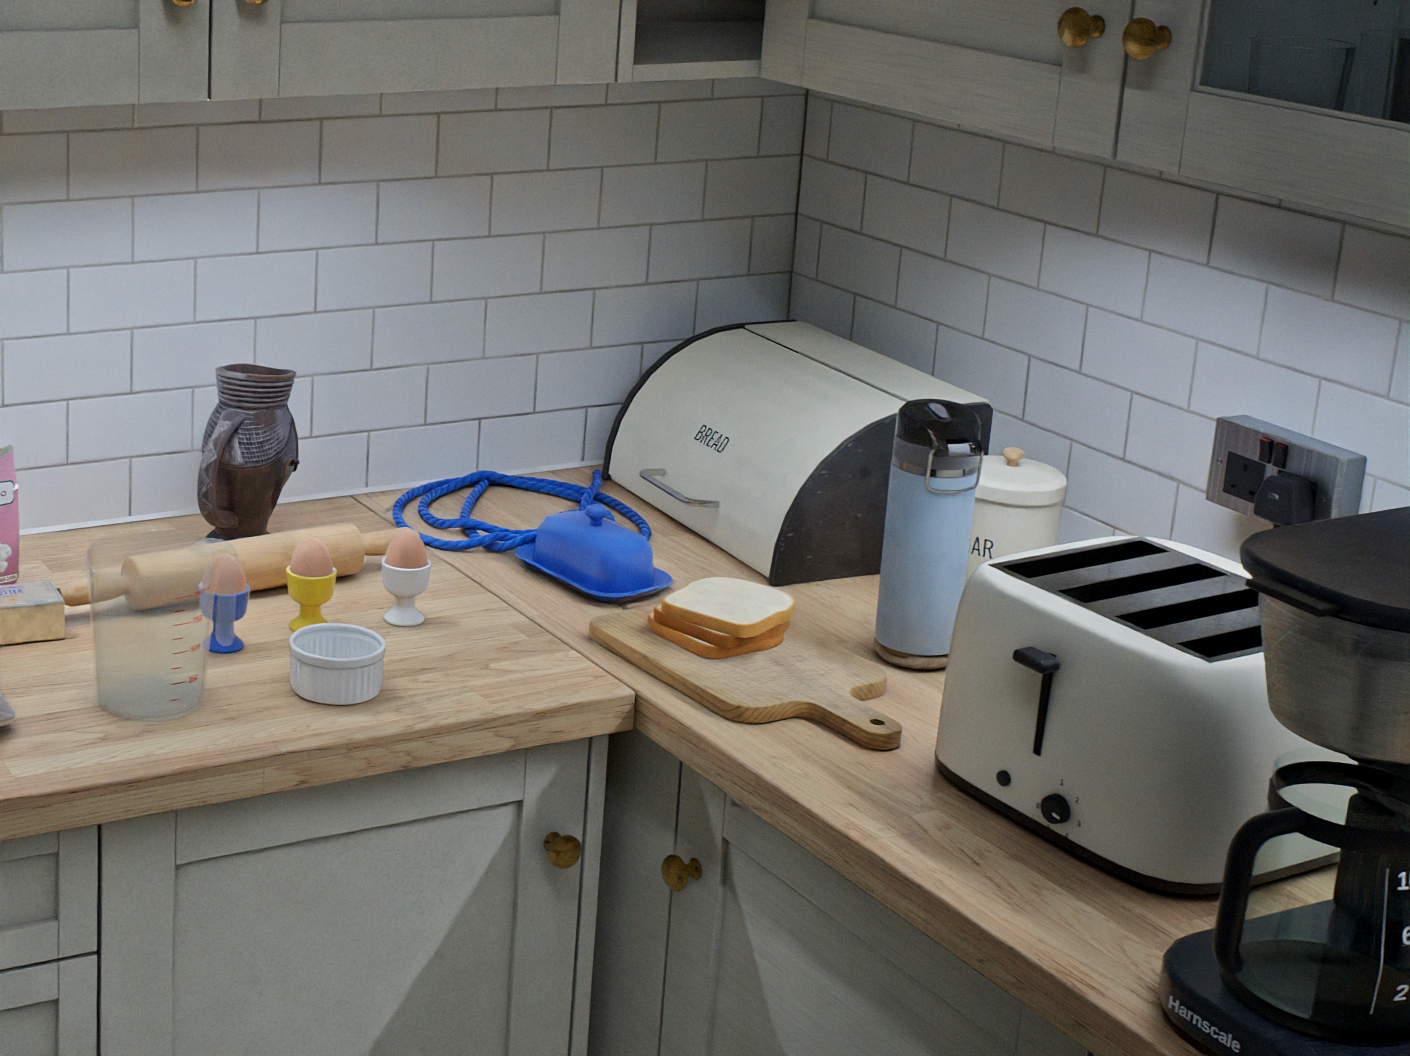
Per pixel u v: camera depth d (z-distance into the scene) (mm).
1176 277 2290
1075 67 1957
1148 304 2327
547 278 2720
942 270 2608
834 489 2411
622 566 2361
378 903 2142
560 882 2214
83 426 2522
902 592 2187
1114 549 2003
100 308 2495
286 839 2072
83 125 2434
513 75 2259
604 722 2136
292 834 2073
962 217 2570
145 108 2458
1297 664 1473
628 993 2281
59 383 2497
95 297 2489
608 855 2294
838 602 2378
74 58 2070
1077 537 2447
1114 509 2394
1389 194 1680
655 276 2782
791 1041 2047
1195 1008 1559
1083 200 2398
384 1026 2181
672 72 2334
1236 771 1747
